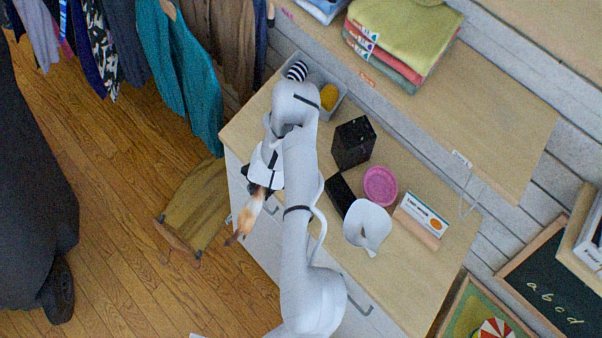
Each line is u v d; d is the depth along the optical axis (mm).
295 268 669
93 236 2059
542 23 652
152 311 1914
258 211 1107
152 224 2089
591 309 1200
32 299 1668
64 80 2482
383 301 1190
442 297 1204
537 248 1225
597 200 953
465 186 1247
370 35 945
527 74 984
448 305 1648
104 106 2412
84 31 1849
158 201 2162
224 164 2268
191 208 2142
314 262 1425
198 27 1766
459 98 974
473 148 912
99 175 2211
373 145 1335
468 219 1320
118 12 1744
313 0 1025
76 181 2188
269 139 888
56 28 2101
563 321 1307
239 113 1457
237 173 1516
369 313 1261
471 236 1295
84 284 1951
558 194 1093
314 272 676
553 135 1017
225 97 2299
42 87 2451
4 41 1468
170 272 2000
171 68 1693
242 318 1923
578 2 681
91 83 2020
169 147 2312
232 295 1967
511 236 1295
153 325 1887
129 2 1761
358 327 1446
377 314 1272
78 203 2095
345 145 1281
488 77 1009
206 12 1669
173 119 2397
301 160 739
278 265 1740
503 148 916
